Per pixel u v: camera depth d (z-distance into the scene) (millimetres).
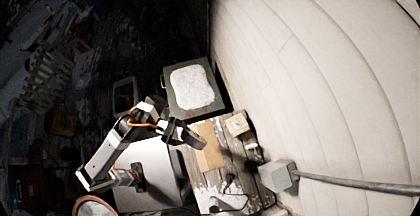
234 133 715
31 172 547
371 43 121
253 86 653
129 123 323
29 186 479
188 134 516
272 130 571
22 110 1567
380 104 131
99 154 300
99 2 2205
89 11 1972
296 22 270
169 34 2126
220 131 782
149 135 1516
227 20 700
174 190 647
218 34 951
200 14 1363
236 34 654
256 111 704
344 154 219
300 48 298
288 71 366
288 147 463
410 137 76
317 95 283
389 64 101
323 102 268
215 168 701
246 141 760
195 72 1121
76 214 392
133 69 1863
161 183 658
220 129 786
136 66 1883
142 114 392
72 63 1862
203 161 715
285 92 416
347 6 136
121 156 703
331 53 210
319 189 305
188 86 1068
